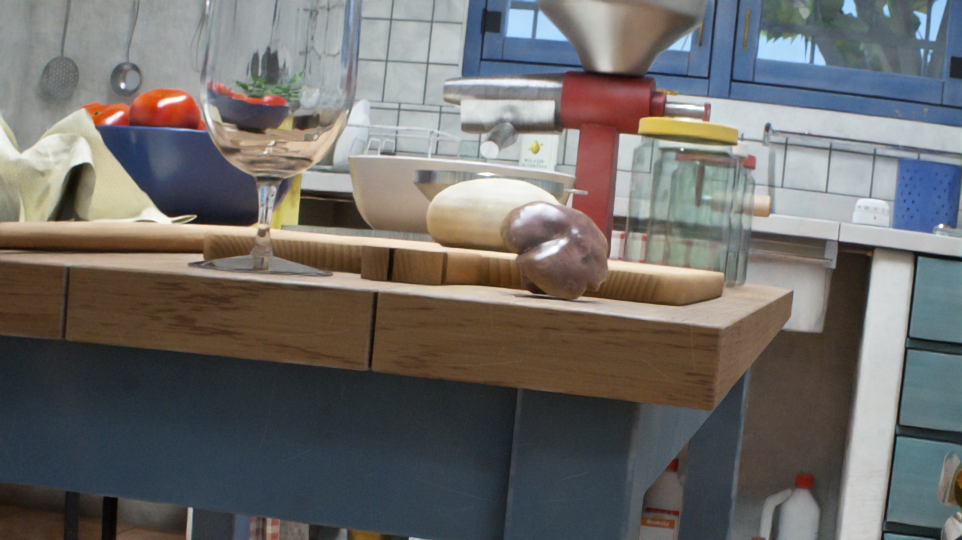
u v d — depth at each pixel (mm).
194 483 799
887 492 3019
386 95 3542
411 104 3536
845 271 3438
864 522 2937
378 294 664
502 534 775
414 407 772
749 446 3543
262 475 792
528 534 753
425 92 3525
